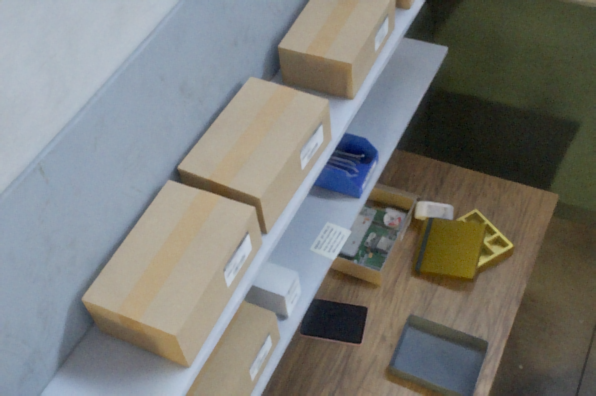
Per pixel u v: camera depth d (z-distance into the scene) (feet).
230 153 4.998
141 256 4.526
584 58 9.718
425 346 7.798
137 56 4.304
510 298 8.073
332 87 5.783
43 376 4.428
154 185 4.882
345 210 6.678
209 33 4.945
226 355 5.437
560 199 11.780
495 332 7.837
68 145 3.989
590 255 11.581
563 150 11.009
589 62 9.729
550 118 10.678
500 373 10.506
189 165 4.969
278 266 5.964
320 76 5.751
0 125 3.577
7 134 3.633
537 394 10.274
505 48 10.143
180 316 4.227
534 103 10.608
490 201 8.925
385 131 7.250
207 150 5.041
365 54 5.739
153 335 4.306
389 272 8.427
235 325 5.587
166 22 4.468
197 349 4.481
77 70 3.944
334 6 5.956
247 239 4.712
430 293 8.203
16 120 3.659
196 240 4.560
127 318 4.278
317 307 8.198
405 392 7.514
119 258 4.534
